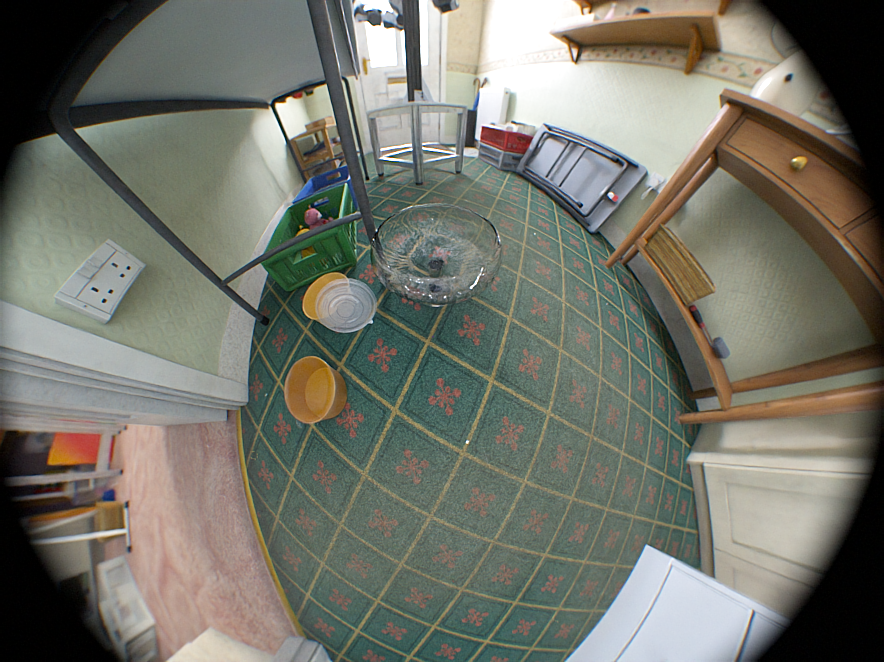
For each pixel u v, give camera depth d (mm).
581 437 322
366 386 391
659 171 247
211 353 254
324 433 336
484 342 438
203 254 231
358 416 360
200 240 213
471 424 357
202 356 223
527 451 323
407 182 856
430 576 178
